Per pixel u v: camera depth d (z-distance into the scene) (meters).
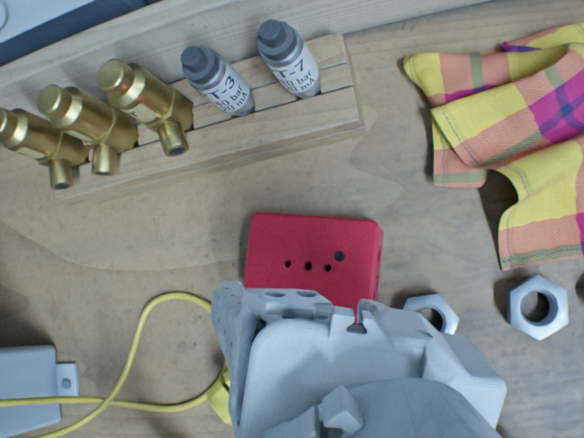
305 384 0.113
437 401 0.079
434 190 0.280
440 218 0.276
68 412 0.337
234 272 0.311
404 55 0.297
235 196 0.319
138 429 0.317
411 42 0.297
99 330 0.338
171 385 0.314
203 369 0.308
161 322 0.323
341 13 0.285
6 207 0.385
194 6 0.267
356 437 0.082
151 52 0.303
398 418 0.080
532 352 0.250
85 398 0.298
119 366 0.328
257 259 0.277
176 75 0.337
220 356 0.306
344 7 0.279
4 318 0.369
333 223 0.266
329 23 0.295
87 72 0.314
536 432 0.242
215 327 0.174
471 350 0.130
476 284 0.265
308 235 0.270
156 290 0.327
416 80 0.280
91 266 0.347
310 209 0.302
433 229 0.277
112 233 0.345
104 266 0.344
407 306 0.259
